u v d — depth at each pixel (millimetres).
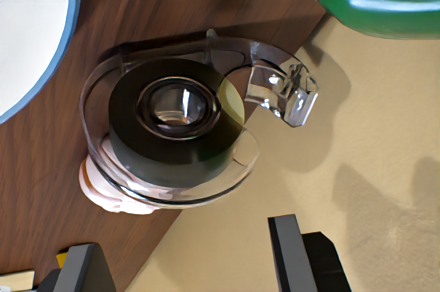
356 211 248
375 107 235
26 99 183
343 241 257
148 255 441
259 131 312
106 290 132
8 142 255
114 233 383
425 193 215
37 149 268
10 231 331
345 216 255
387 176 231
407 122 221
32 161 275
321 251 115
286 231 118
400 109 224
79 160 288
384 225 234
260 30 244
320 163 268
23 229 334
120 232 384
